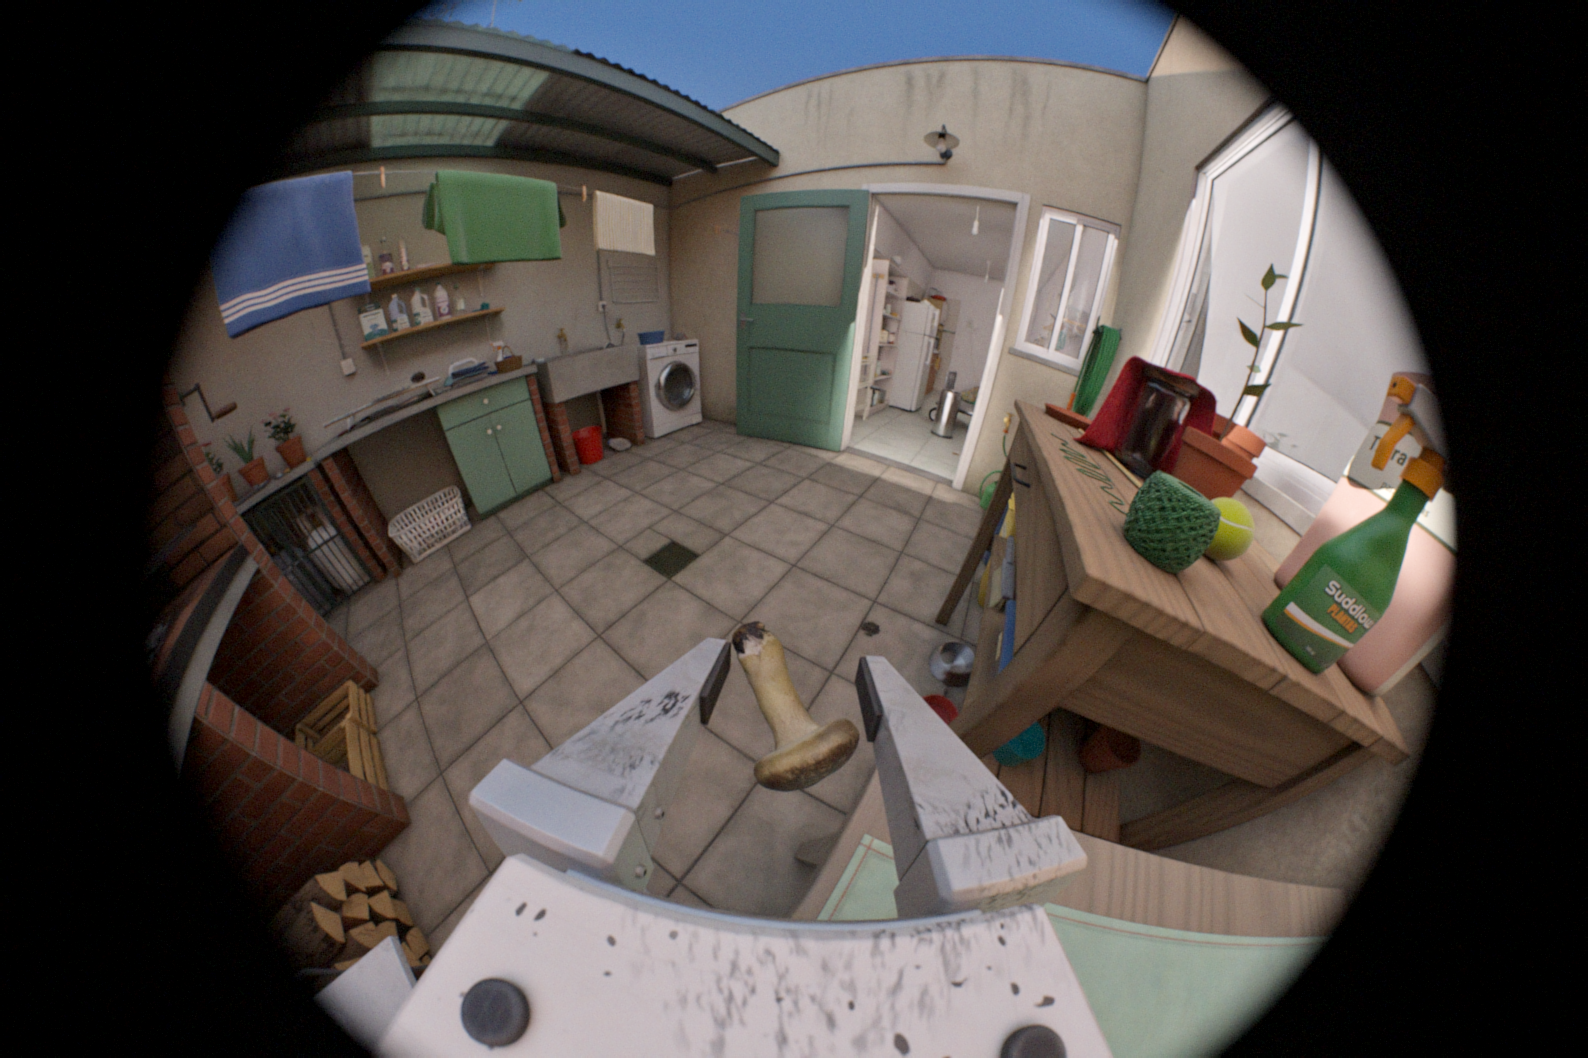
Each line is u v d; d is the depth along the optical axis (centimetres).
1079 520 20.1
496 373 146.2
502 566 132.0
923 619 128.2
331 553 78.7
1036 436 40.4
